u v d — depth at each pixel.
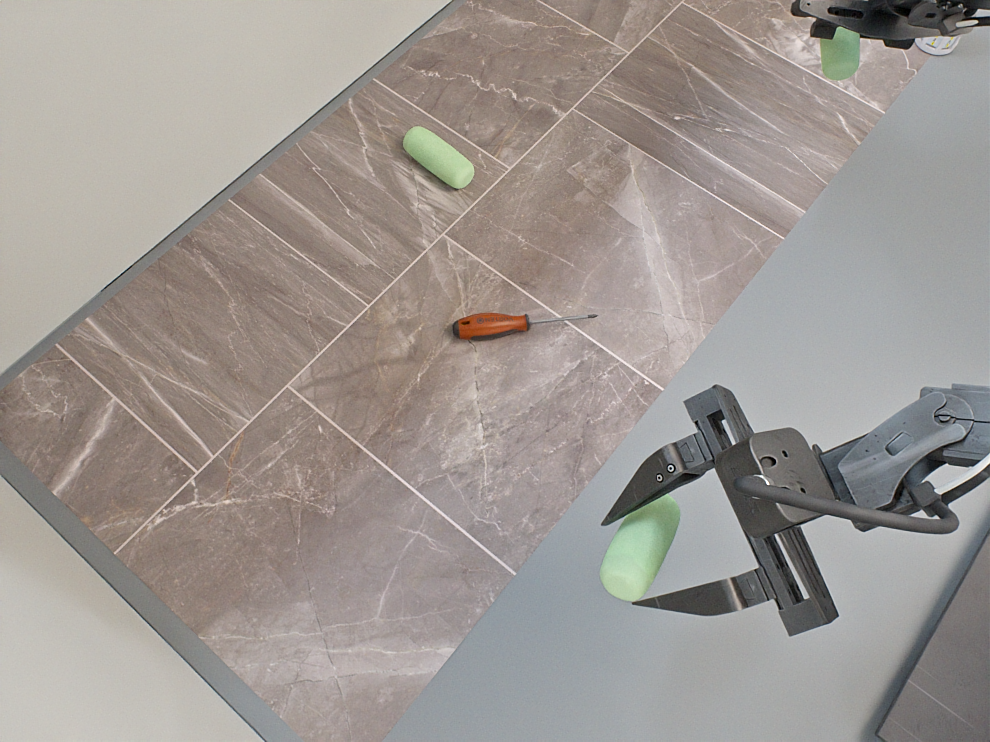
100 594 0.637
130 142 0.740
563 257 0.845
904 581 0.704
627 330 0.808
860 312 0.821
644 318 0.814
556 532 0.720
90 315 0.809
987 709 0.636
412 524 0.721
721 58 0.970
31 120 0.647
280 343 0.798
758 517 0.384
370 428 0.760
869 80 0.957
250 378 0.781
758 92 0.947
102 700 0.421
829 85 0.953
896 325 0.815
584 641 0.680
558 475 0.742
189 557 0.706
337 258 0.842
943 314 0.821
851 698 0.663
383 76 0.952
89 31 0.642
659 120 0.927
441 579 0.700
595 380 0.784
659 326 0.811
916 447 0.425
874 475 0.433
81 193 0.730
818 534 0.722
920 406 0.429
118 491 0.731
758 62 0.968
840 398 0.779
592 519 0.725
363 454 0.749
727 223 0.866
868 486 0.433
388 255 0.844
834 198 0.883
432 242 0.852
